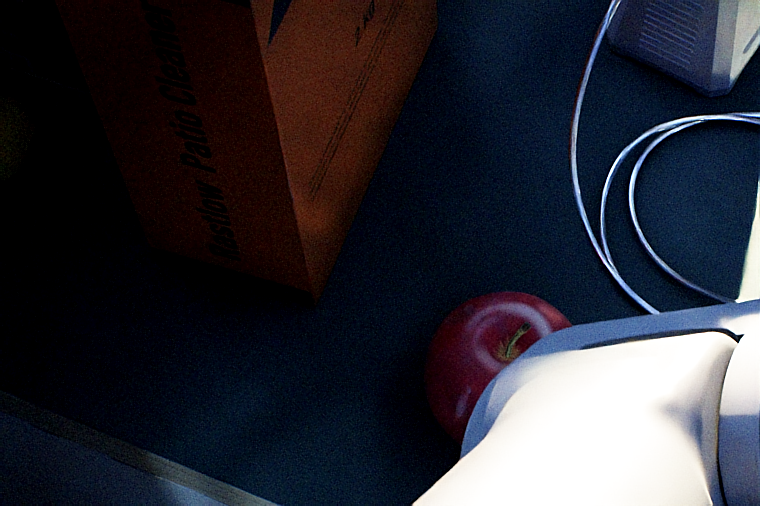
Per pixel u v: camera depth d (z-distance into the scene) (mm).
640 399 331
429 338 744
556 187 791
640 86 826
